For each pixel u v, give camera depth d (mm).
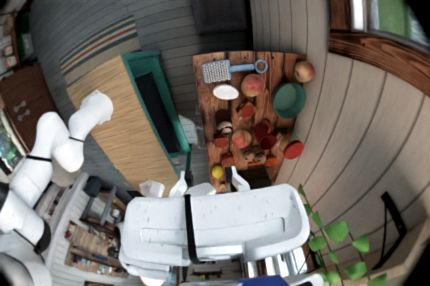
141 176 959
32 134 768
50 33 584
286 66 425
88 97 548
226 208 126
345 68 235
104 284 1303
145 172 929
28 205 133
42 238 117
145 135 730
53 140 271
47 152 244
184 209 130
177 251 95
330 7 169
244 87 428
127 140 746
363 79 184
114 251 2049
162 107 1129
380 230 112
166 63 1085
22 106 595
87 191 1903
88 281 1024
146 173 936
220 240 103
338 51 226
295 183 618
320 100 386
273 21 520
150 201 139
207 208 128
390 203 106
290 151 504
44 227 141
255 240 96
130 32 862
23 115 605
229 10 773
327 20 218
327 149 381
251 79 404
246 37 949
